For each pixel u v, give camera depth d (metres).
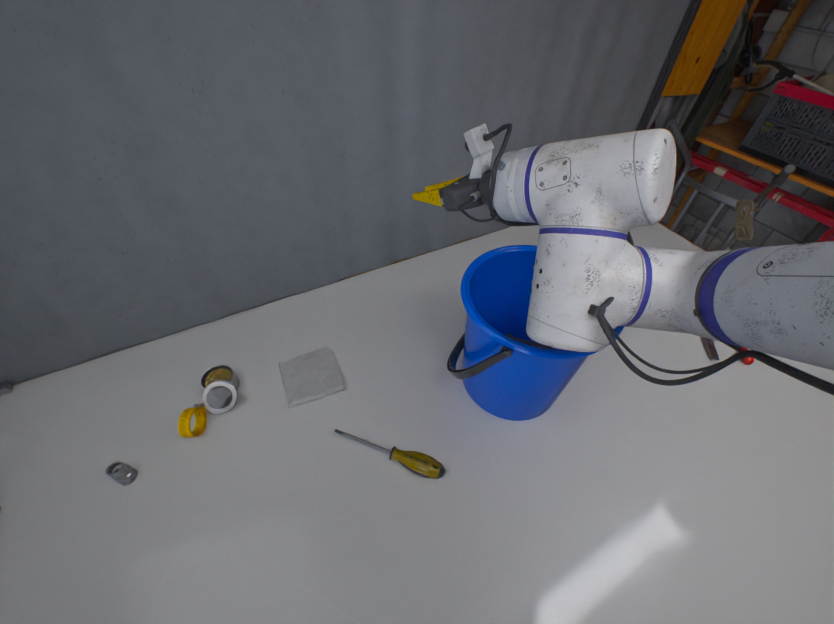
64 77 0.511
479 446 0.700
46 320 0.717
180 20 0.533
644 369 0.834
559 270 0.410
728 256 0.342
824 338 0.234
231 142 0.673
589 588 0.548
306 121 0.709
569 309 0.407
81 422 0.711
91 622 0.503
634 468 0.676
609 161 0.370
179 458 0.669
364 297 0.976
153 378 0.786
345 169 0.819
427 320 0.924
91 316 0.758
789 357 0.282
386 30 0.674
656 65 1.068
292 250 0.885
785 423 0.745
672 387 0.802
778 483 0.660
